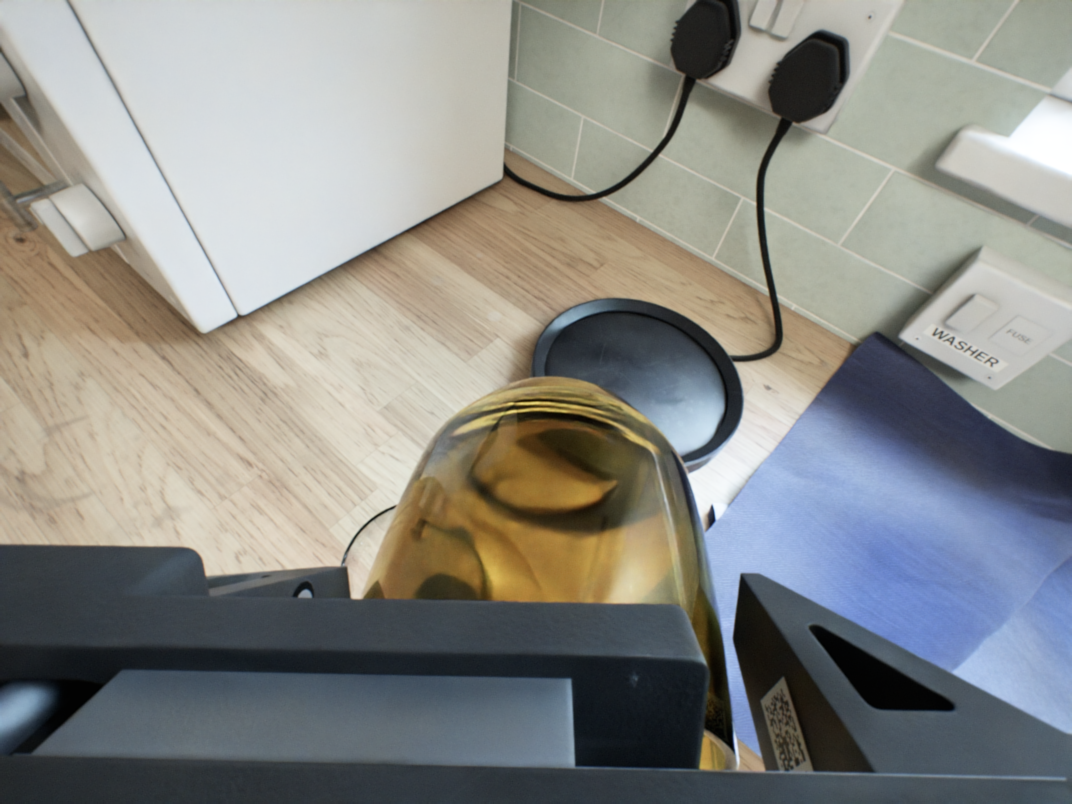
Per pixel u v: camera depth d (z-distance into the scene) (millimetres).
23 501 317
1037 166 329
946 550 356
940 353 424
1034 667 330
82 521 315
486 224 541
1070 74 389
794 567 348
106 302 418
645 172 534
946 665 312
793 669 78
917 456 423
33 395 361
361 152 405
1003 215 369
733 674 305
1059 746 61
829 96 351
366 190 431
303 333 423
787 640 80
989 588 341
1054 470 417
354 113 380
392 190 453
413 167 457
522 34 531
